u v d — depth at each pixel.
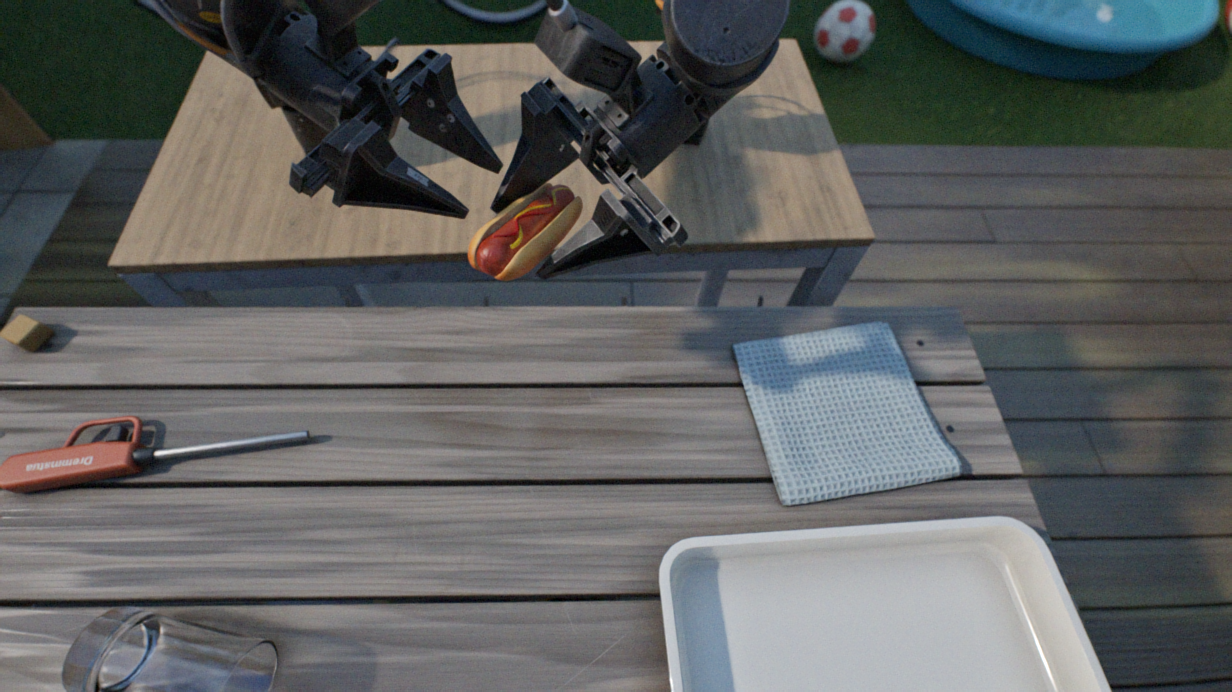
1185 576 1.294
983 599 0.469
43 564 0.469
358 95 0.362
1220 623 1.244
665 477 0.519
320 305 1.615
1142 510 1.370
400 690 0.430
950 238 1.795
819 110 0.759
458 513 0.498
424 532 0.489
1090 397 1.521
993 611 0.464
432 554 0.480
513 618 0.457
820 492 0.505
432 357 0.575
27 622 0.447
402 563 0.476
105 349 0.572
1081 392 1.528
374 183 0.394
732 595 0.466
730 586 0.470
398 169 0.370
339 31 0.349
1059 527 1.344
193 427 0.532
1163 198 1.903
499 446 0.530
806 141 0.727
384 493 0.505
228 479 0.509
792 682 0.436
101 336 0.579
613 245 0.406
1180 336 1.624
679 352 0.585
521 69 0.789
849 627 0.456
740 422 0.547
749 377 0.566
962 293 1.685
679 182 0.685
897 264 1.735
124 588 0.461
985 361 1.568
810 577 0.475
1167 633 1.233
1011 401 1.508
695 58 0.307
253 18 0.331
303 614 0.455
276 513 0.494
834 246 0.657
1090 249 1.782
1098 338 1.616
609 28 0.338
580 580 0.473
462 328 0.593
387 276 0.654
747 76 0.342
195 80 0.762
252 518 0.492
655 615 0.460
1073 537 1.334
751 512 0.504
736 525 0.498
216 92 0.751
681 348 0.587
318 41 0.359
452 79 0.414
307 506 0.498
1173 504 1.377
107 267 1.666
